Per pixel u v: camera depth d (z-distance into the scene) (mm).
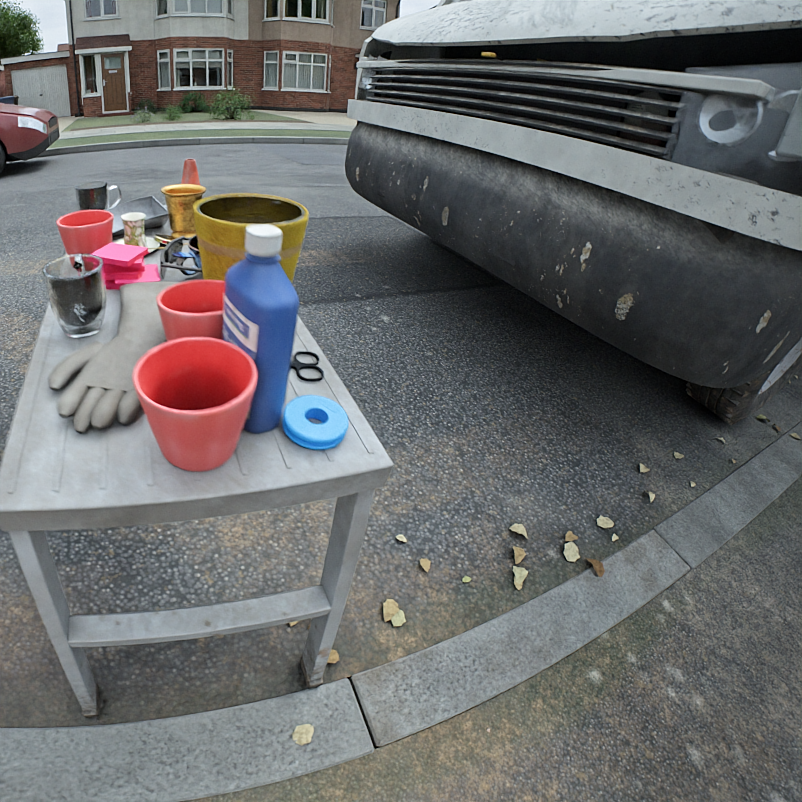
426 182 1336
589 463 846
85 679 492
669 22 510
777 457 686
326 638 497
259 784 421
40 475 382
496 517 773
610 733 366
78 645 453
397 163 1493
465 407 1096
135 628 465
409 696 500
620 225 695
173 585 729
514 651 520
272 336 359
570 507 750
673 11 507
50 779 427
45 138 4604
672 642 441
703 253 540
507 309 1582
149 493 364
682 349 604
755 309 478
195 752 467
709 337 552
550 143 828
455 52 1772
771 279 449
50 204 3192
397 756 428
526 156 912
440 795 368
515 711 440
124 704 536
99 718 515
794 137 368
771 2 356
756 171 443
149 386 392
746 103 423
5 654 599
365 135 1751
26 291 1858
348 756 439
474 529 759
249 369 369
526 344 1348
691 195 528
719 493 657
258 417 409
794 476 621
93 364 502
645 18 557
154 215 1036
